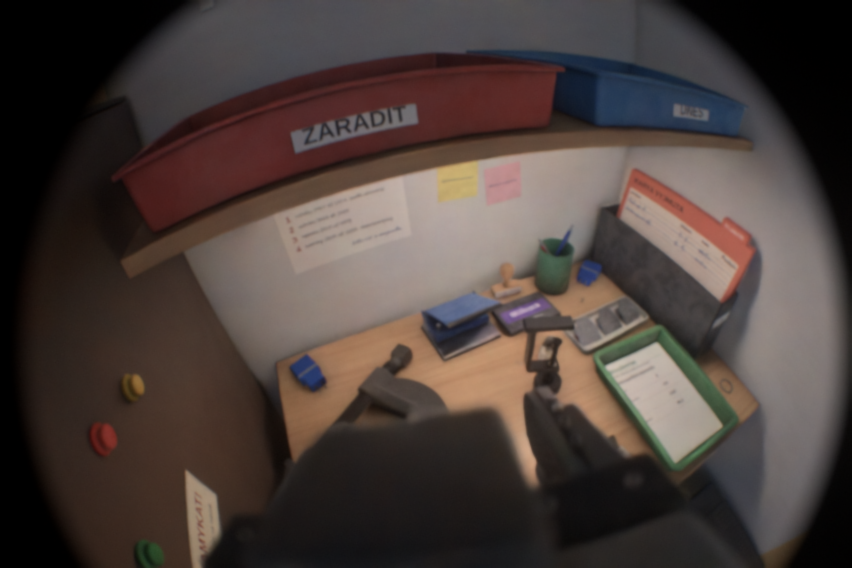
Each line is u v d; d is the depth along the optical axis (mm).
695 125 327
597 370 593
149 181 186
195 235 223
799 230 352
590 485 64
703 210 522
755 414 544
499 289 738
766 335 487
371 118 228
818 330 361
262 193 229
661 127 318
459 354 650
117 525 159
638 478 61
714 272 525
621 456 86
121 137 270
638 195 649
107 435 177
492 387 604
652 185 608
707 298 511
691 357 559
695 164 520
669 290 598
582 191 716
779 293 434
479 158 272
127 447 212
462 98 239
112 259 253
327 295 665
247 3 277
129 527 172
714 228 503
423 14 378
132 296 286
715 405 505
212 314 538
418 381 591
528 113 266
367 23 366
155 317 331
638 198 652
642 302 683
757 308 495
